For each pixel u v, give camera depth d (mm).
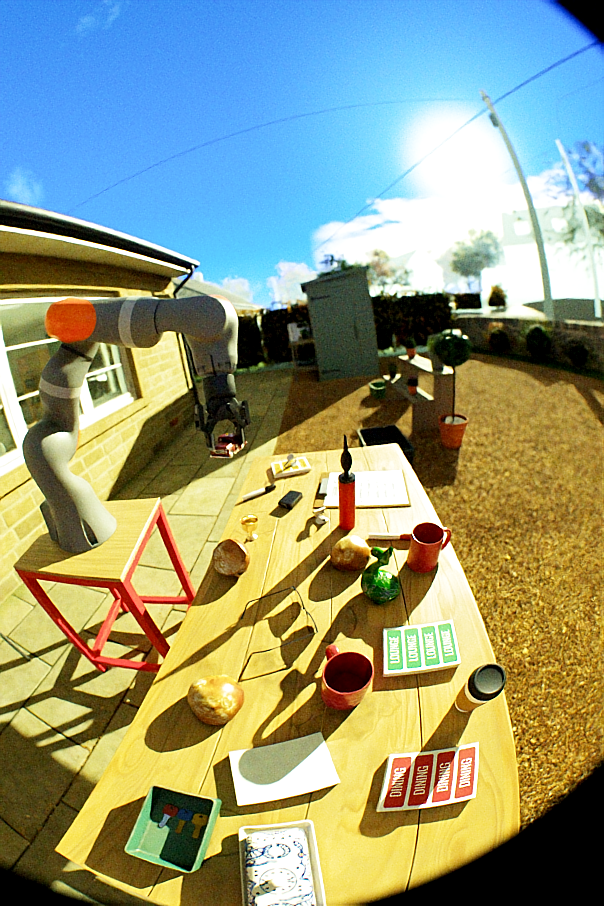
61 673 902
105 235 2294
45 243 1861
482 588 922
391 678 313
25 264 1915
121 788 159
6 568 1473
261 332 8529
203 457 3361
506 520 1233
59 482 804
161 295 4240
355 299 5123
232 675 405
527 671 395
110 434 2886
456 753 114
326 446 3007
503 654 544
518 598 741
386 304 7282
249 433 3831
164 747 254
